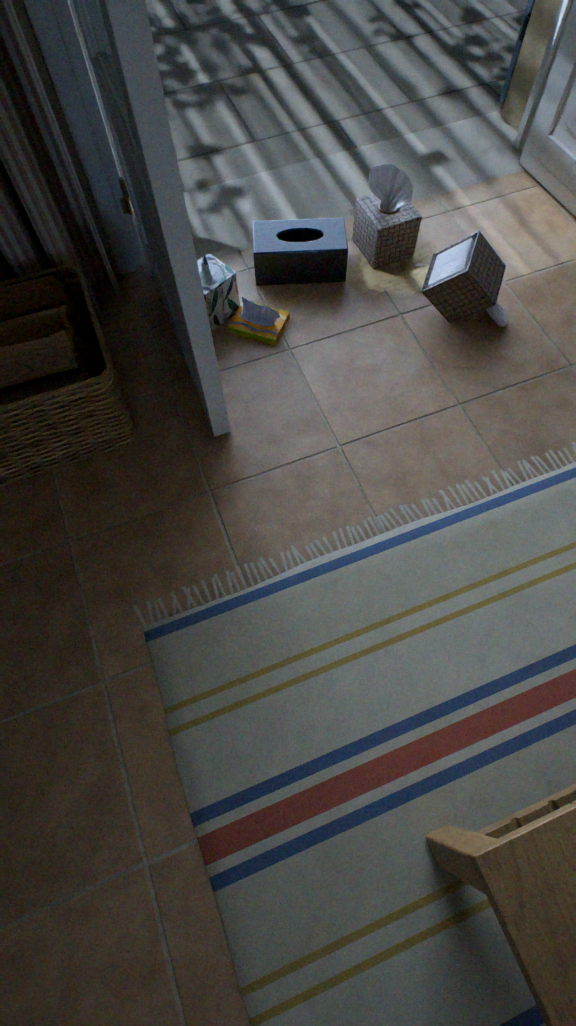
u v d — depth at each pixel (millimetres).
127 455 1346
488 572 1197
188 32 2232
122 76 668
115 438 1312
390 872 958
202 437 1367
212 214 1730
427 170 1812
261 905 939
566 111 1598
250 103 2006
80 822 1001
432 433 1362
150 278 1614
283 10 2305
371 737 1054
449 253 1437
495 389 1419
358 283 1594
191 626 1153
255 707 1081
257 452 1345
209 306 1447
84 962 912
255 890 949
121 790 1023
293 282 1589
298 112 1978
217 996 890
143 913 940
